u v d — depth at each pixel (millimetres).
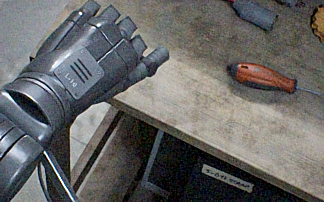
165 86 770
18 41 1668
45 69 594
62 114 582
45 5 1728
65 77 596
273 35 821
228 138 747
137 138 1509
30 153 519
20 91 556
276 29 825
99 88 619
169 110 756
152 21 811
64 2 1738
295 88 764
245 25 823
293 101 779
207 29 814
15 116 556
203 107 762
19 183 519
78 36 618
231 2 821
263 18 803
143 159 1487
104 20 631
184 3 829
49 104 563
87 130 1572
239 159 737
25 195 1480
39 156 533
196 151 1196
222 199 1254
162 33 804
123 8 816
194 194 1278
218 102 767
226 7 833
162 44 797
